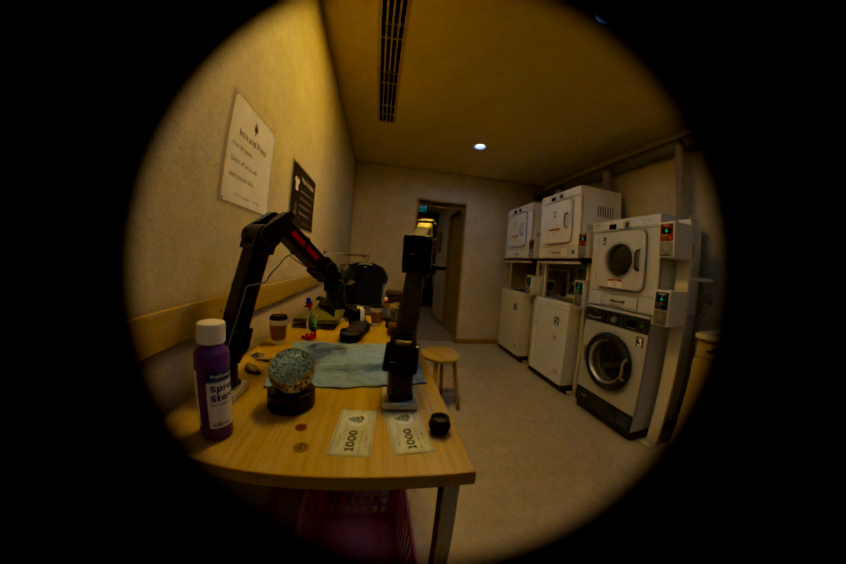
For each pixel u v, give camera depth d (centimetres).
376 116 235.7
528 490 122.9
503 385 252.8
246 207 77.9
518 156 299.2
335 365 76.8
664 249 148.9
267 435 44.6
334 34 138.3
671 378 150.2
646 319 161.5
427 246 76.5
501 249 392.2
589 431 176.0
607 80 153.3
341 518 82.0
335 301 91.2
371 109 223.9
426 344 366.5
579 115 201.1
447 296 477.2
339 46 148.6
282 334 93.8
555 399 226.5
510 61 152.8
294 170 118.4
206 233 59.8
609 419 178.9
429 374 80.3
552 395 234.4
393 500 86.0
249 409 51.8
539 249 302.6
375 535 76.6
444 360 192.7
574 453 152.1
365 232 359.0
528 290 306.0
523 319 322.4
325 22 128.3
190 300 55.1
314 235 169.0
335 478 37.4
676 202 178.6
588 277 234.7
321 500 81.8
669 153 189.8
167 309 46.1
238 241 76.1
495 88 182.3
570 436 170.8
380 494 86.0
